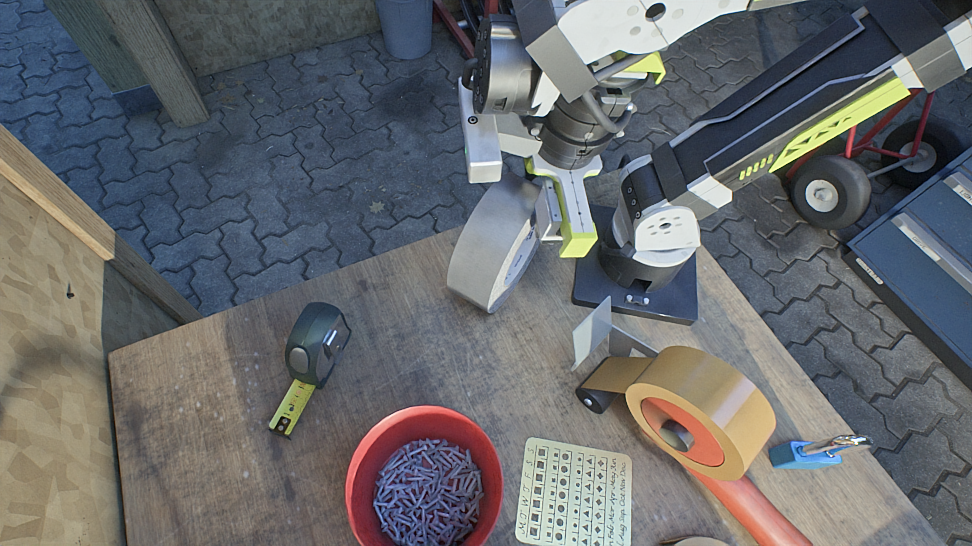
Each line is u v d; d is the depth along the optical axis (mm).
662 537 478
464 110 399
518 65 325
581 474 504
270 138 1901
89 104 1973
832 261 1678
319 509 484
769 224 1748
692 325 587
